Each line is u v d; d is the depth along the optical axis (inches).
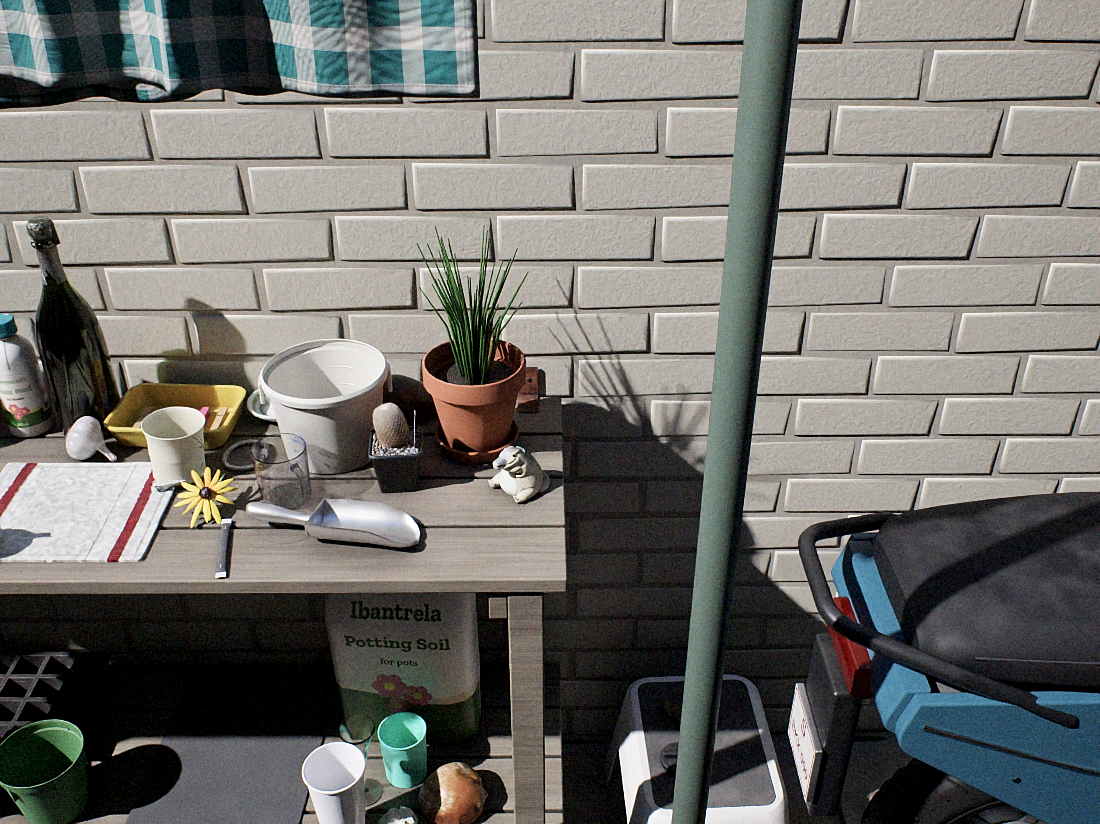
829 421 64.46
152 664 75.04
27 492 54.70
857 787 75.14
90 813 64.46
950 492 67.38
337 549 51.11
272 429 60.11
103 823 63.51
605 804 74.02
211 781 66.01
